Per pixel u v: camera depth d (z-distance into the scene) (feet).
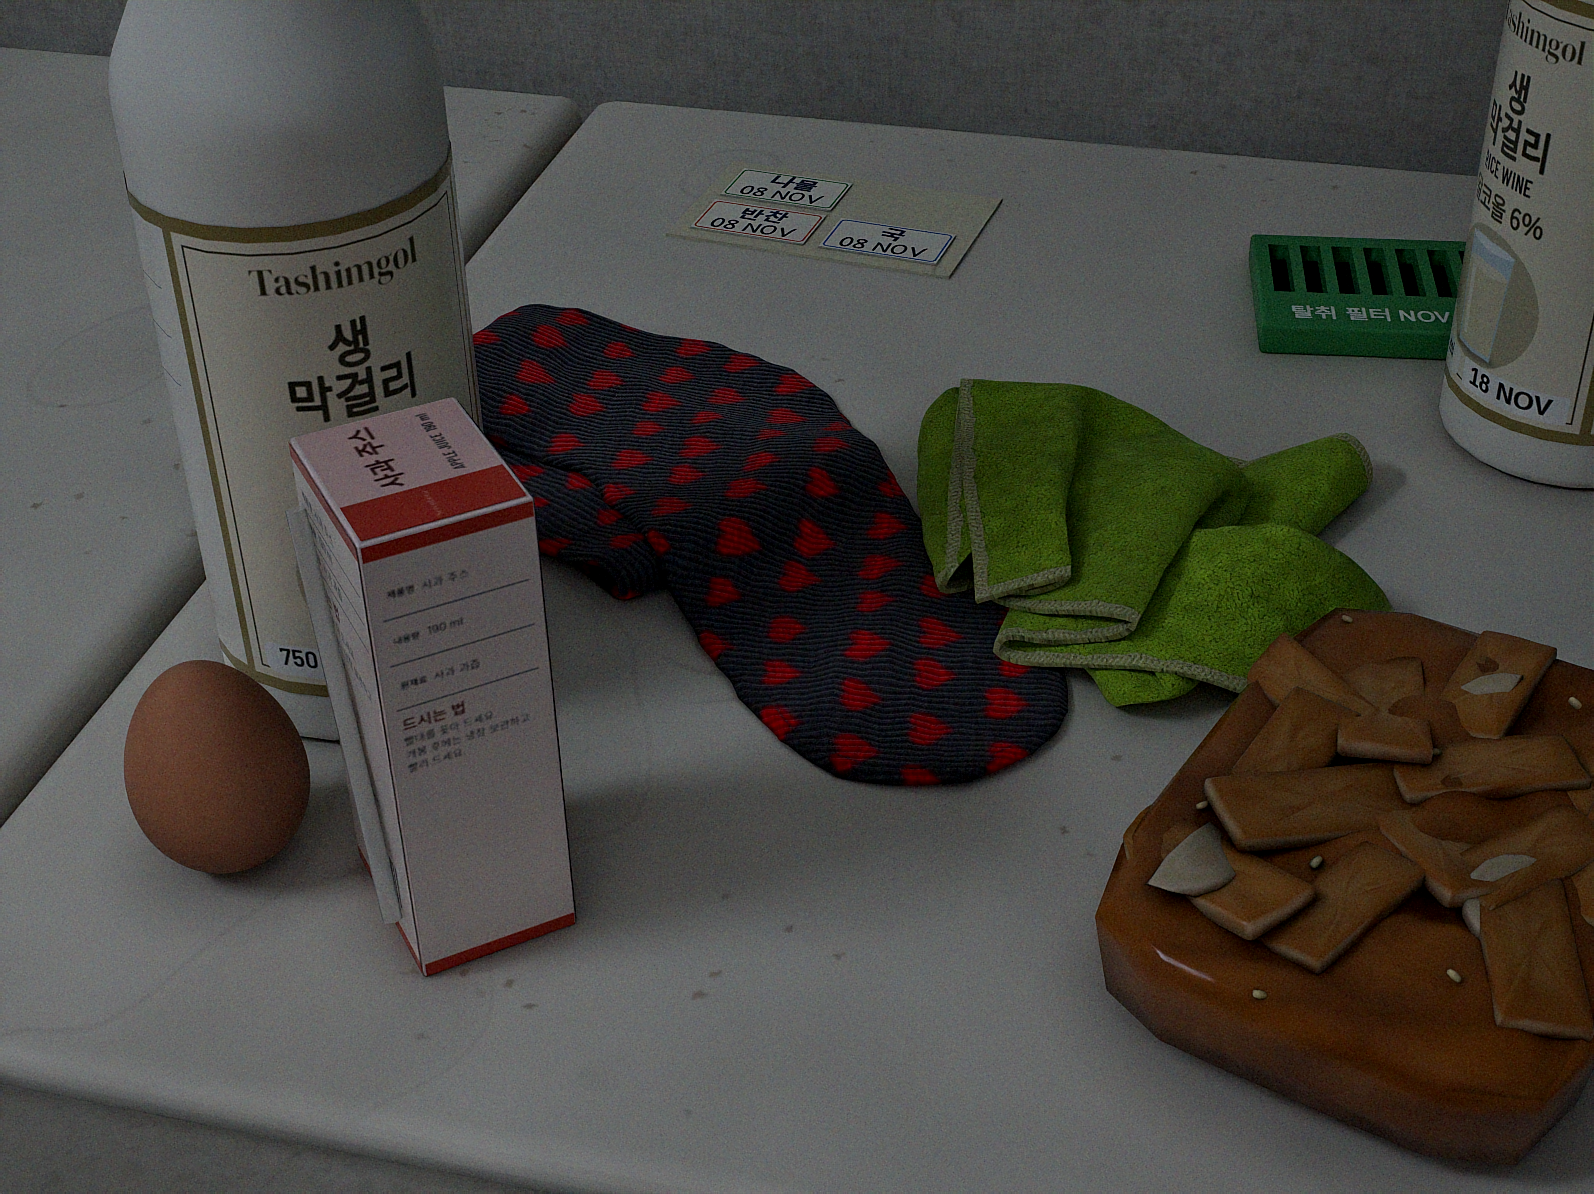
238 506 1.789
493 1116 1.575
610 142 2.953
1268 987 1.502
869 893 1.757
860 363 2.454
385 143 1.641
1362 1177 1.518
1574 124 2.017
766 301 2.577
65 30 3.574
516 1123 1.569
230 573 1.843
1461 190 2.790
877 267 2.640
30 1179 1.535
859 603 2.050
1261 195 2.788
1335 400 2.371
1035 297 2.574
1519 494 2.215
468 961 1.702
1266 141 3.177
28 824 1.841
